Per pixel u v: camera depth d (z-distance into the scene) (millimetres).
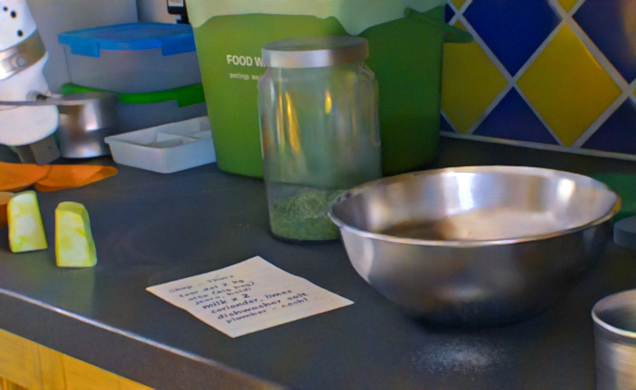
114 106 1439
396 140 1244
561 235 765
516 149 1345
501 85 1358
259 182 1269
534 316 825
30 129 946
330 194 1104
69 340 920
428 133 1282
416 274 780
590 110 1284
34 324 951
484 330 823
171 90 1474
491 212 942
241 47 1234
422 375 756
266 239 1064
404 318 855
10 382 1038
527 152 1328
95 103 1413
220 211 1165
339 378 759
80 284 973
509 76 1349
